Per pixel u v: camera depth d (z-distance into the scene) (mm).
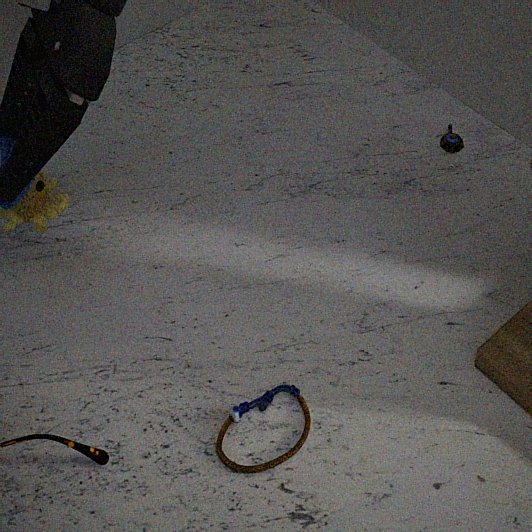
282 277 712
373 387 640
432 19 858
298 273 715
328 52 927
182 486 587
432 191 782
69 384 642
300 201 773
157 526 568
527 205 770
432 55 876
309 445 607
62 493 584
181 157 812
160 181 790
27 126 636
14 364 654
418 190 783
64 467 597
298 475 592
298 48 932
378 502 579
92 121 847
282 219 758
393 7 894
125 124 845
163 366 652
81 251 731
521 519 573
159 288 704
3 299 696
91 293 700
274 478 591
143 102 868
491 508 578
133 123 846
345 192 781
